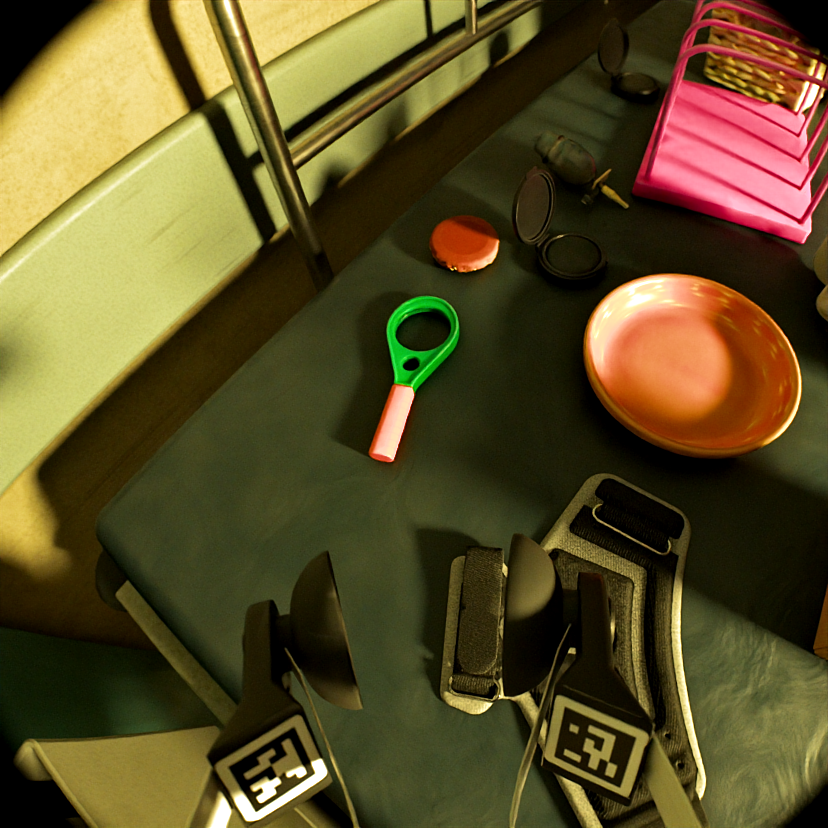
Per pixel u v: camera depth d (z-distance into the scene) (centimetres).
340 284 43.1
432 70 48.1
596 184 44.8
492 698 25.8
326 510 32.8
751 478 30.8
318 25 44.9
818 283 38.3
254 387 38.4
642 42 62.5
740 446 29.1
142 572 31.9
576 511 30.6
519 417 34.8
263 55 42.2
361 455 34.5
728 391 33.1
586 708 8.3
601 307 35.4
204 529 32.9
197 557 32.0
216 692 35.7
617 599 27.5
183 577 31.4
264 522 32.8
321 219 60.6
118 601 40.5
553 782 23.9
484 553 28.8
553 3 71.4
